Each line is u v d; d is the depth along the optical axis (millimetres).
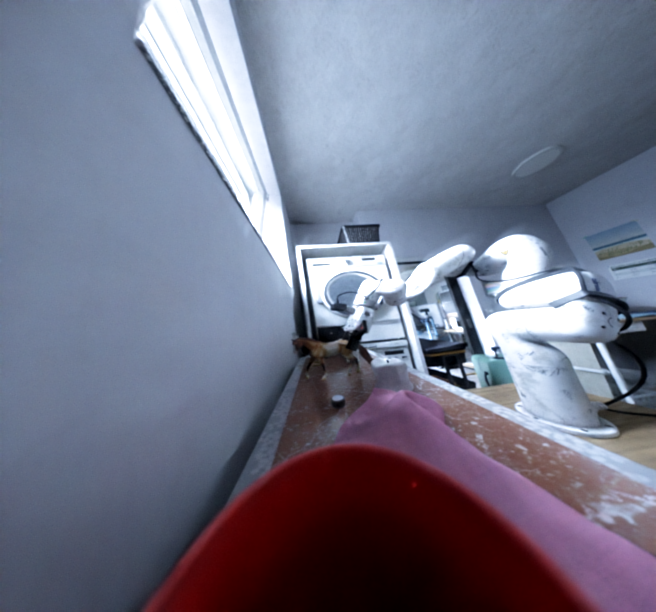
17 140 77
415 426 177
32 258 76
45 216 82
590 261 1825
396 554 69
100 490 87
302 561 68
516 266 432
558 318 304
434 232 1876
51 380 76
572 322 288
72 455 79
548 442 164
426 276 515
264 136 923
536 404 343
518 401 420
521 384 364
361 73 849
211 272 217
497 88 955
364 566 71
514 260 437
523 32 770
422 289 545
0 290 67
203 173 233
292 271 1404
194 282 182
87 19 114
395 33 740
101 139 112
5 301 68
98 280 99
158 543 110
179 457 134
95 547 82
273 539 66
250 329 318
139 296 121
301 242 1962
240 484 152
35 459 69
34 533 67
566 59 868
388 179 1501
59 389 78
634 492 115
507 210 2029
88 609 77
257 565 60
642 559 79
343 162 1305
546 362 332
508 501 111
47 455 72
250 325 321
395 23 715
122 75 134
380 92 926
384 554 71
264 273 482
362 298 504
